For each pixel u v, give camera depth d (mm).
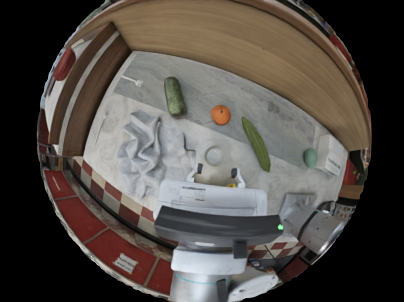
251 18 179
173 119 398
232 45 295
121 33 317
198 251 112
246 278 93
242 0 125
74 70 205
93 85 343
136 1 141
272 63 292
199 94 409
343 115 249
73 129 305
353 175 755
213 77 418
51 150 1240
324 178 368
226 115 350
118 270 312
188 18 235
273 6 107
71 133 297
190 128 395
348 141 323
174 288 71
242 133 392
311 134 393
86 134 393
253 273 106
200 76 418
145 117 393
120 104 407
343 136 336
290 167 378
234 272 84
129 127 376
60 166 940
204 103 404
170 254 939
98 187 1204
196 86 413
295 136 391
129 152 337
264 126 395
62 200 512
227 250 123
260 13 153
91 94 352
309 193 362
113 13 177
